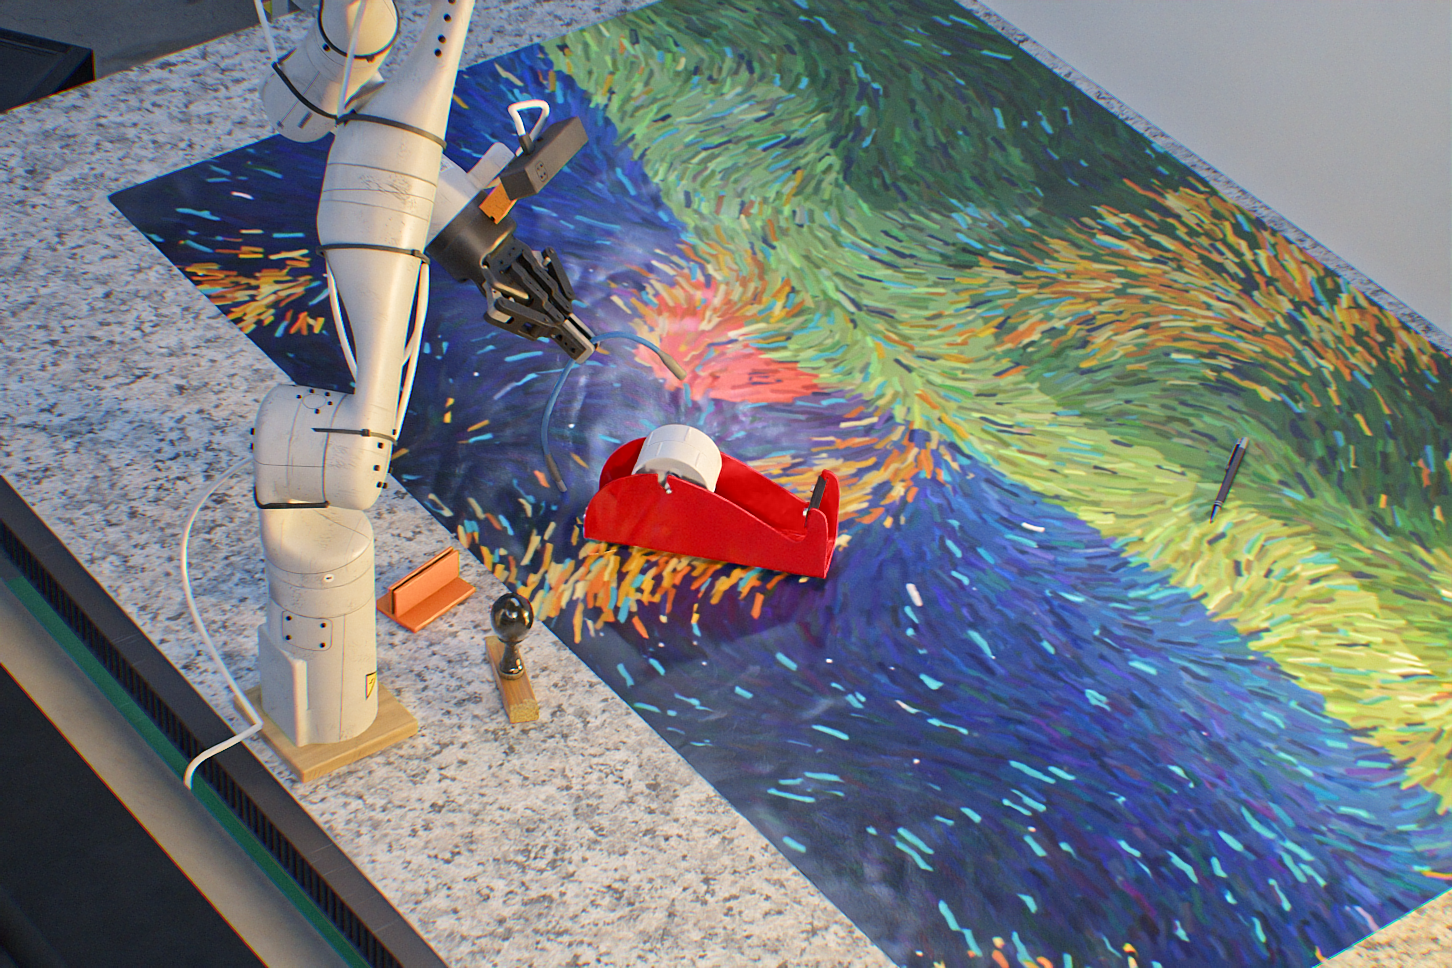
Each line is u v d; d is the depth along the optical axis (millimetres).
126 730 1695
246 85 4117
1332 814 3304
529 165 3360
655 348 3478
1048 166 4061
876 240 3941
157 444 3630
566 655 3423
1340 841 3278
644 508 3502
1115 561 3558
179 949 1462
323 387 3709
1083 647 3461
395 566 3507
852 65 4198
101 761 1640
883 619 3479
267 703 3311
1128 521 3604
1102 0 4129
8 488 3574
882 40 4240
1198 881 3233
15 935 1497
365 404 3112
